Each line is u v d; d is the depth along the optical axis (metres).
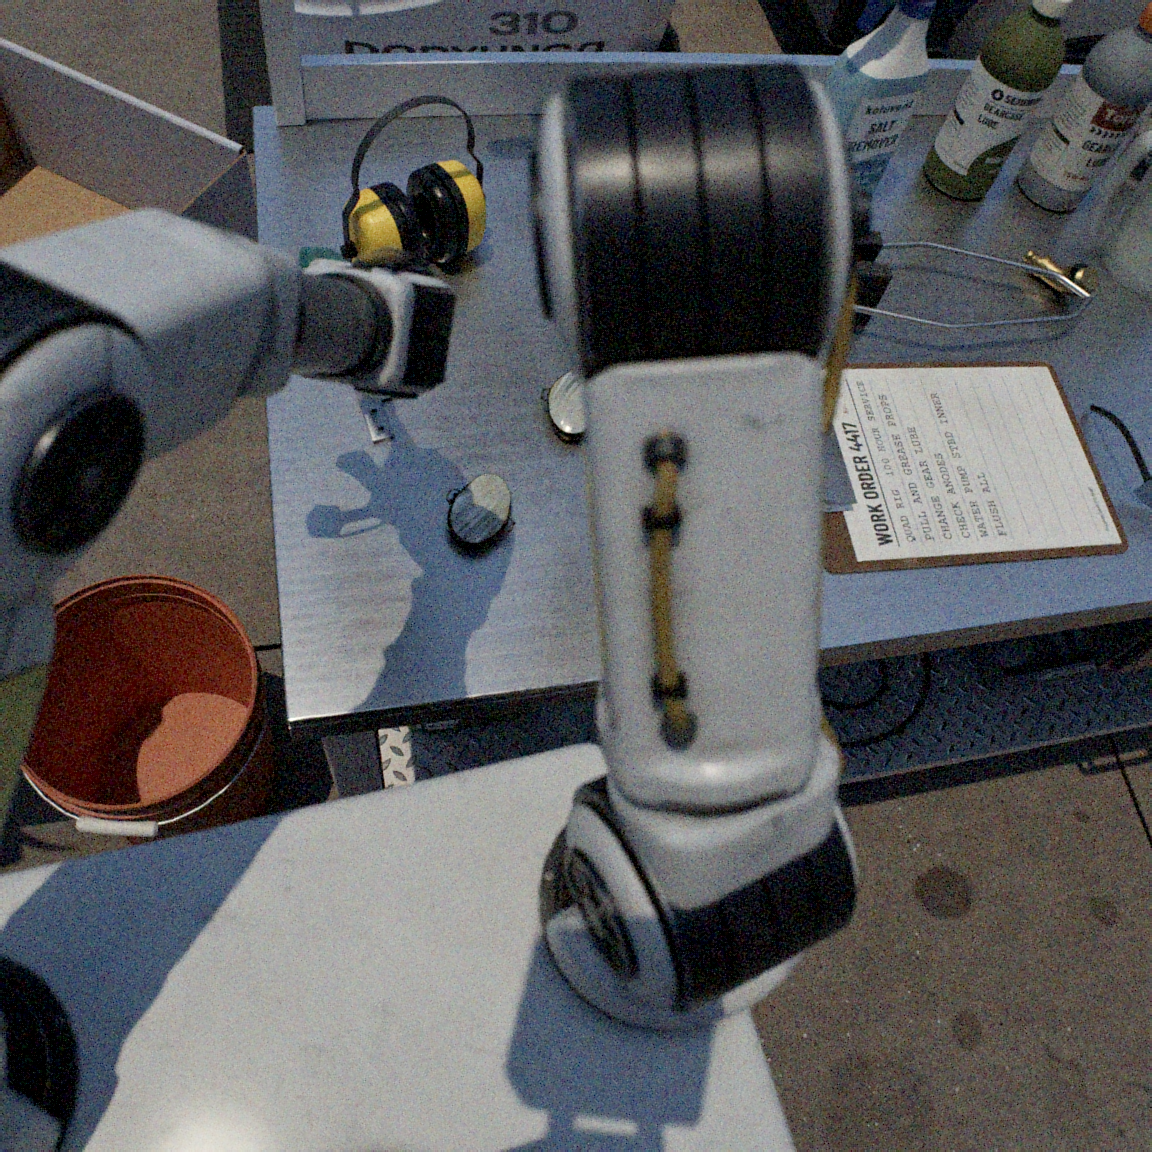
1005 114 1.065
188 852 0.517
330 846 0.530
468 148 0.933
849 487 0.943
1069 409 1.038
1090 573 0.948
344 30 2.062
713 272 0.274
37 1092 0.455
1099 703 1.576
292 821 0.533
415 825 0.541
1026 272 1.132
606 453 0.309
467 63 1.057
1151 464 1.025
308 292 0.434
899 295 1.082
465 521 0.852
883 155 1.091
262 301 0.362
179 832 1.301
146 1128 0.456
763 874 0.399
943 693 1.544
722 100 0.272
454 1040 0.494
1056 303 1.116
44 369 0.256
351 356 0.488
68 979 0.480
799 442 0.307
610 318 0.282
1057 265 1.110
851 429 0.979
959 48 2.185
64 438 0.266
